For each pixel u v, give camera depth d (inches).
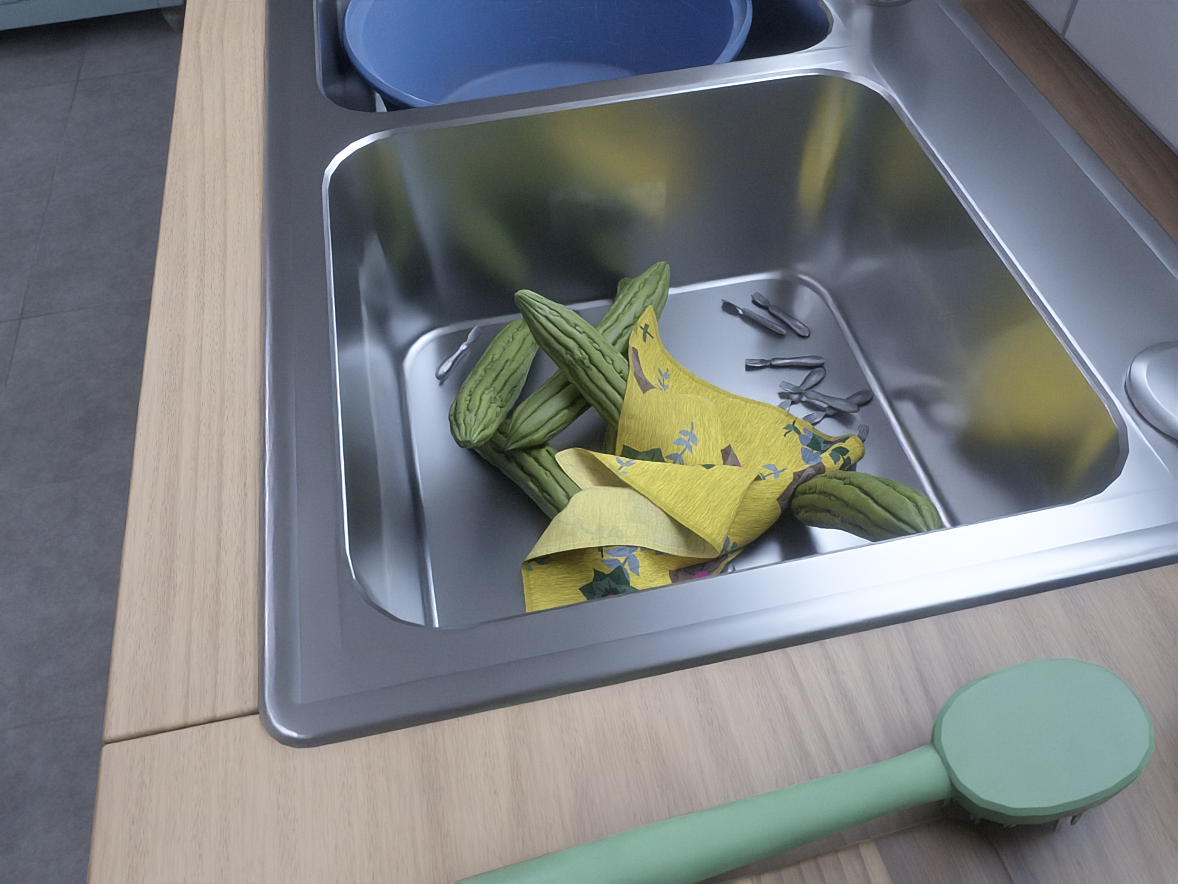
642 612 15.54
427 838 13.55
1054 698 12.63
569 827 13.58
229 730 14.62
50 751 50.69
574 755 14.22
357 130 24.16
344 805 13.87
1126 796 13.58
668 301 29.59
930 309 23.84
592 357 23.17
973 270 21.75
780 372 27.63
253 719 14.72
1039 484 20.42
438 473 25.79
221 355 19.56
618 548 22.39
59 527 59.62
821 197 27.86
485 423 22.68
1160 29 22.33
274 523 16.77
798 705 14.58
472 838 13.53
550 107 24.60
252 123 24.68
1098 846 13.17
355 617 15.66
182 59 26.76
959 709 12.75
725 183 27.40
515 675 14.87
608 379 23.38
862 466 25.48
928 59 25.35
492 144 24.96
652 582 22.55
